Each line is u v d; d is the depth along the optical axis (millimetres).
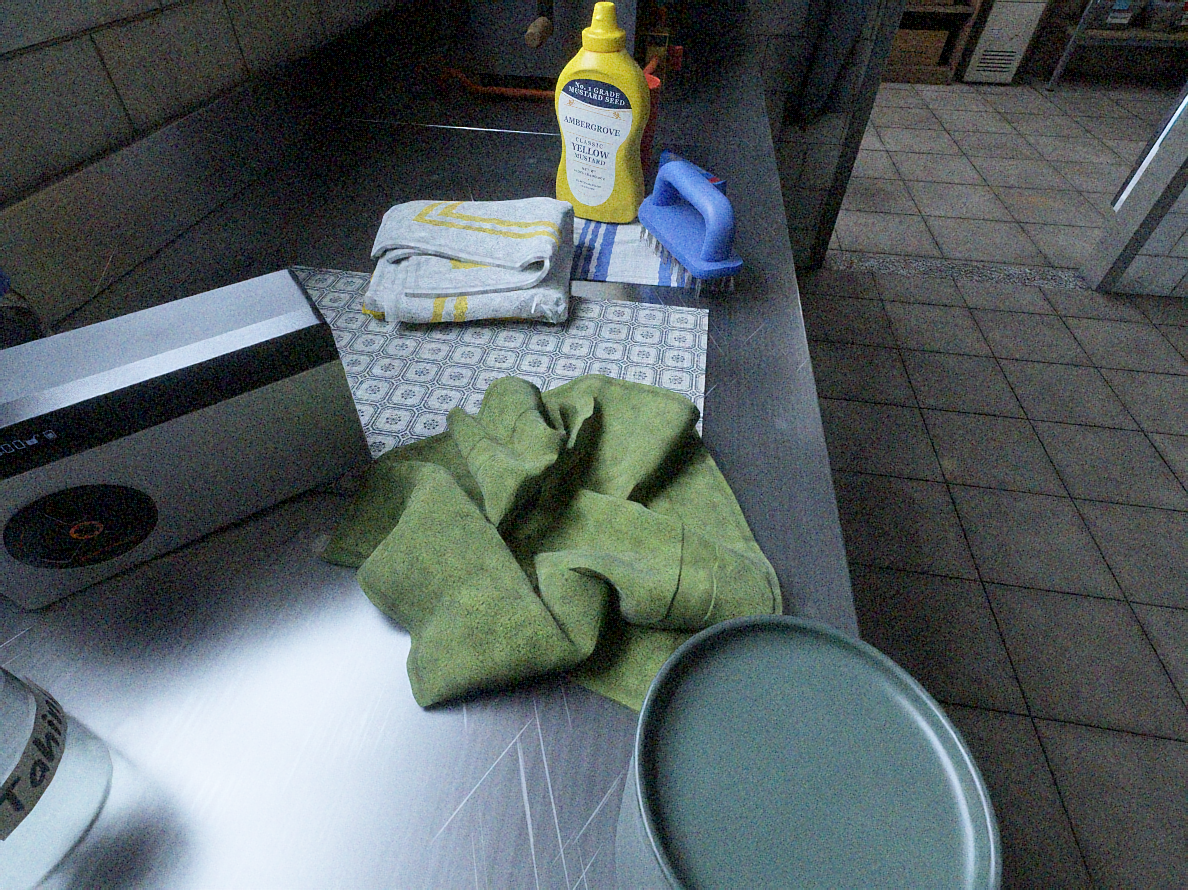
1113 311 2193
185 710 294
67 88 519
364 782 273
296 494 390
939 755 186
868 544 1451
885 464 1639
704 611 303
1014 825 1043
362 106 942
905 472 1619
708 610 304
